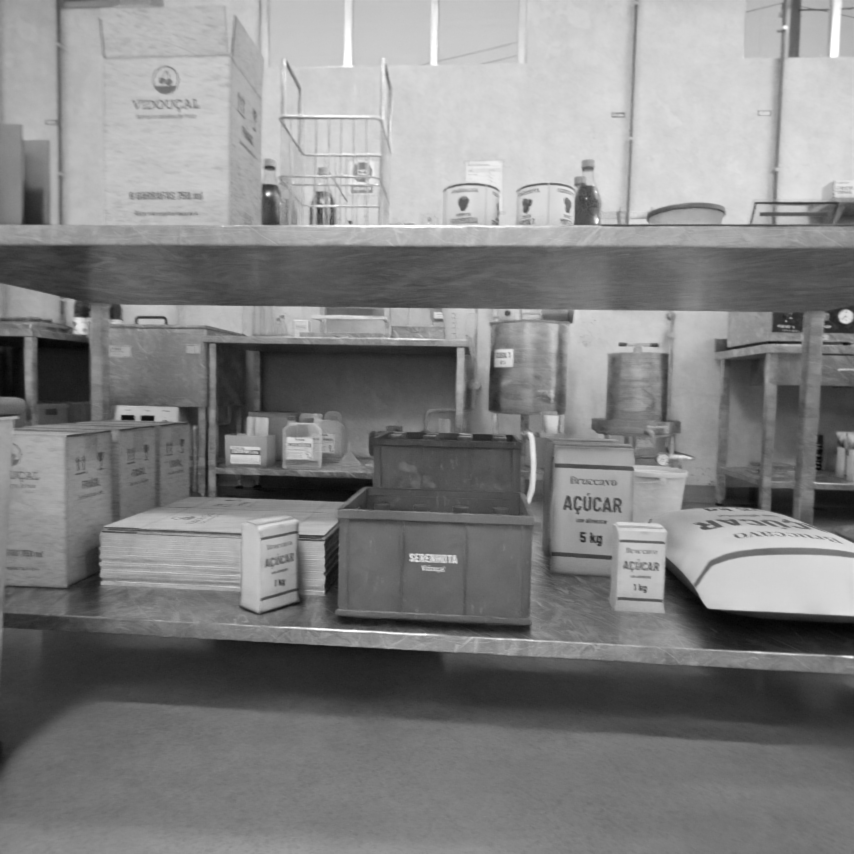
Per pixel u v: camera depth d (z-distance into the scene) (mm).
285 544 1195
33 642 1497
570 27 3605
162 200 1126
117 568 1302
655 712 1230
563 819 916
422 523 1121
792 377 3034
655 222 1332
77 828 876
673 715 1220
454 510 1317
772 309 1661
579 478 1440
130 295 1660
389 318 3665
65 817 898
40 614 1135
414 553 1125
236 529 1302
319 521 1397
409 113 3706
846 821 926
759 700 1289
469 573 1119
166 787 969
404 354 3787
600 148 3629
